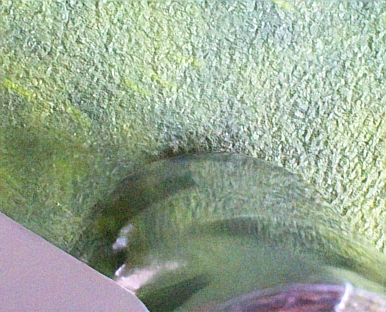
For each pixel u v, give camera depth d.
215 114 0.136
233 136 0.137
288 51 0.136
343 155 0.138
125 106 0.135
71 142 0.135
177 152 0.137
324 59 0.136
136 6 0.133
